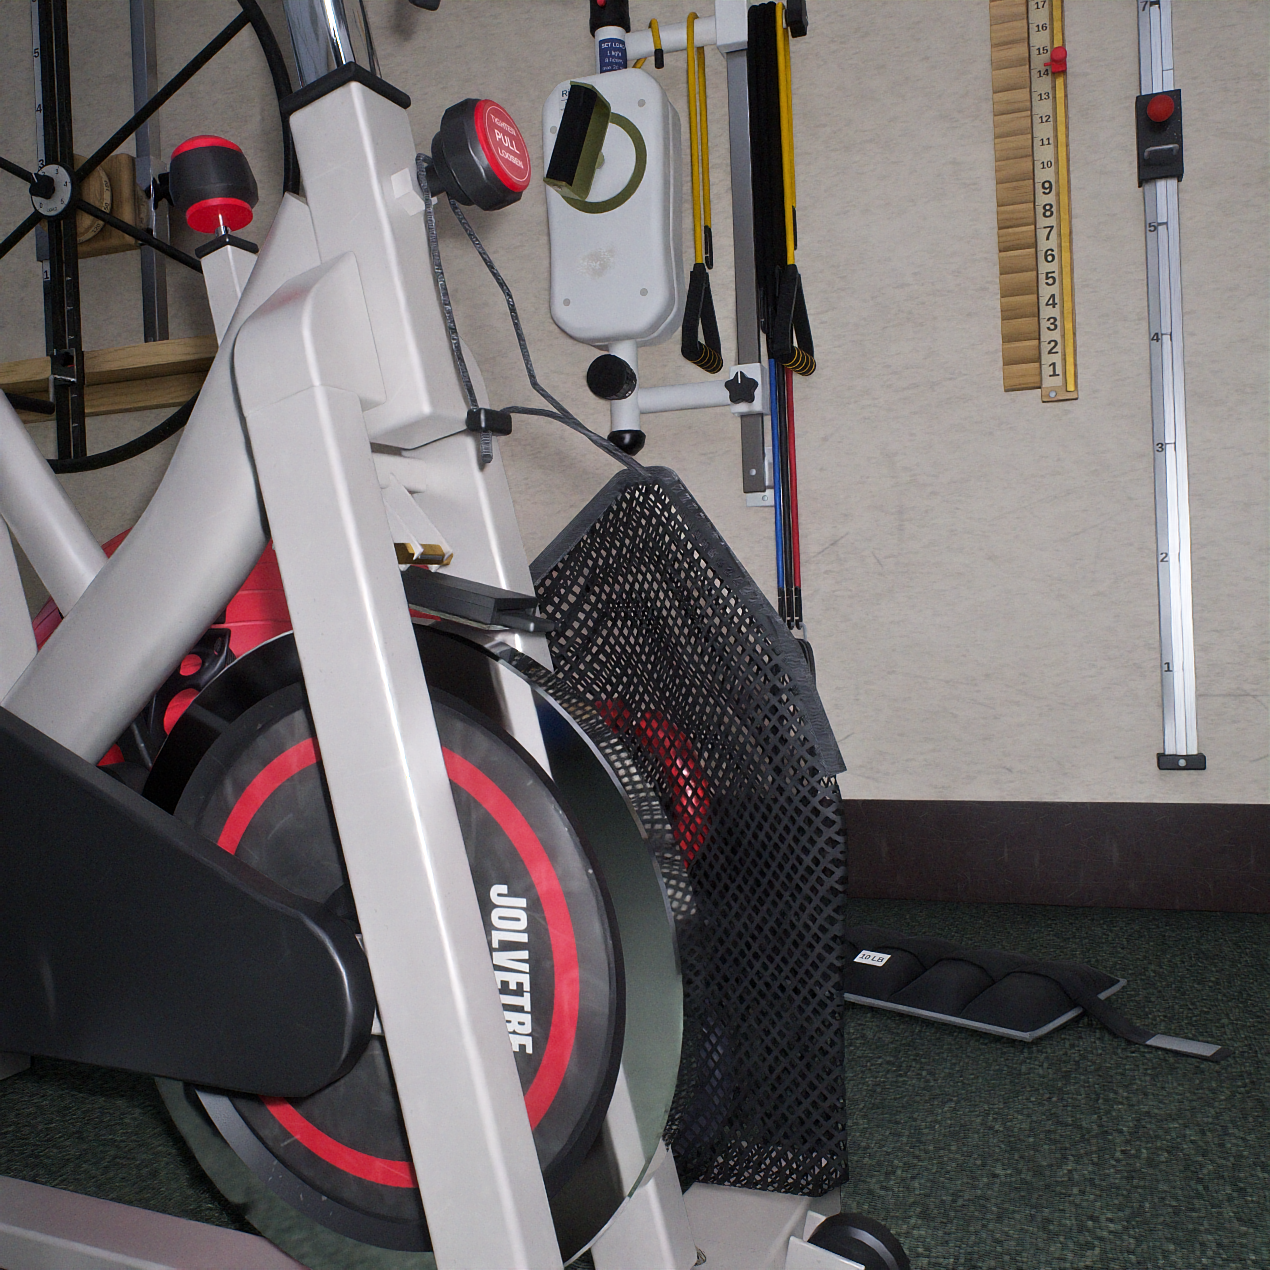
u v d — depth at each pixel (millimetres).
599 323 1796
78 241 2146
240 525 714
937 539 1810
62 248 2190
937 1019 1247
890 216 1822
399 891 589
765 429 1891
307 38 679
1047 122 1731
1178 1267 804
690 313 1758
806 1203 779
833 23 1843
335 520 600
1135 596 1723
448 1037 579
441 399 657
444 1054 581
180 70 2232
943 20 1790
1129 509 1723
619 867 612
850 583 1853
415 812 585
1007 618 1780
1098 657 1740
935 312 1804
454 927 585
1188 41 1685
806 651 1801
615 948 622
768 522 1893
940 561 1809
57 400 2120
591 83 1791
